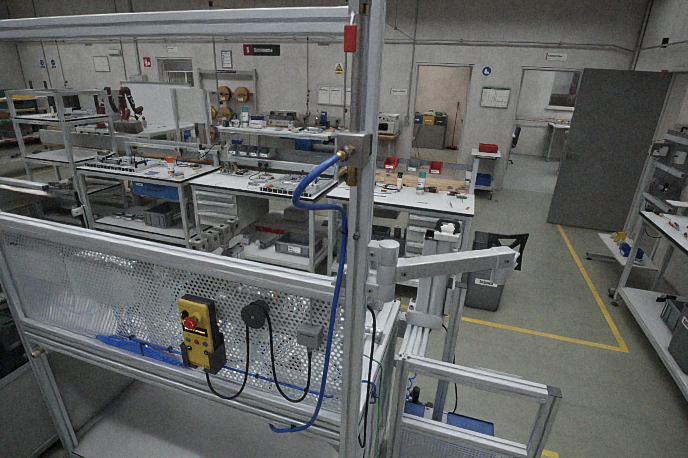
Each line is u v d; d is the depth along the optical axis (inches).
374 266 135.08
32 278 52.91
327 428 43.58
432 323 59.45
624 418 88.08
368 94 28.25
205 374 48.13
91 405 72.26
